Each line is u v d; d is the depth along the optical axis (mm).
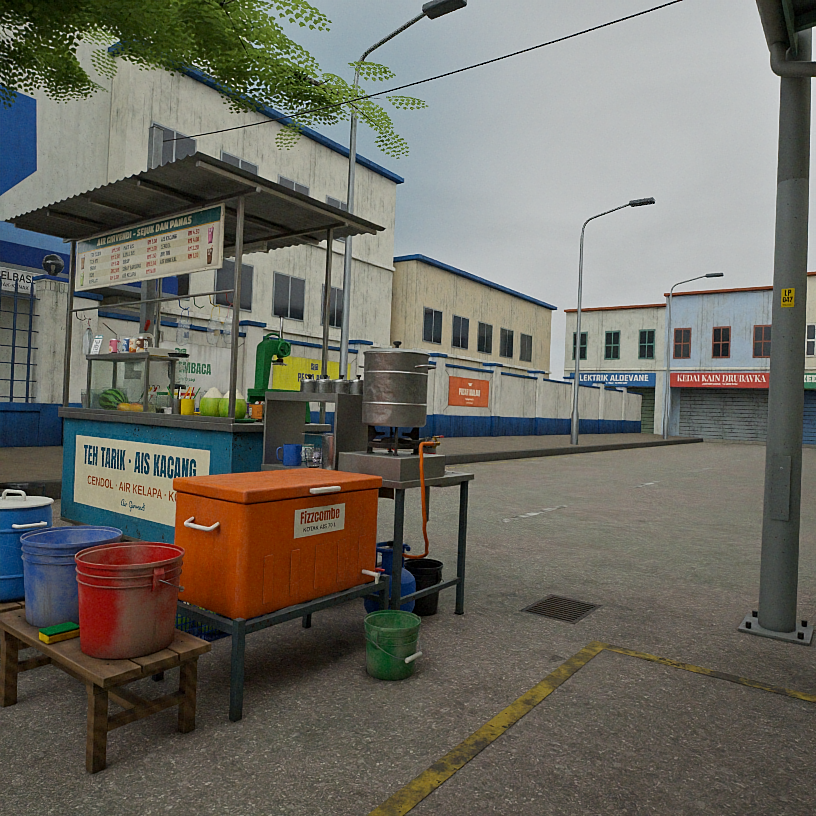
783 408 2989
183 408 3462
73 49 8522
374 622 2474
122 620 1726
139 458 3668
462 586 3111
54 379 8749
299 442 3362
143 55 9620
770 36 2922
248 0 7219
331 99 9012
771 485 3005
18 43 8995
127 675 1664
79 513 4069
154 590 1764
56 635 1827
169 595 1819
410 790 1646
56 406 8780
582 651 2675
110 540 2027
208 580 2116
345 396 2928
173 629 1872
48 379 8684
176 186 3245
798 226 2988
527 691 2267
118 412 3764
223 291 3237
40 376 8627
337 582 2384
